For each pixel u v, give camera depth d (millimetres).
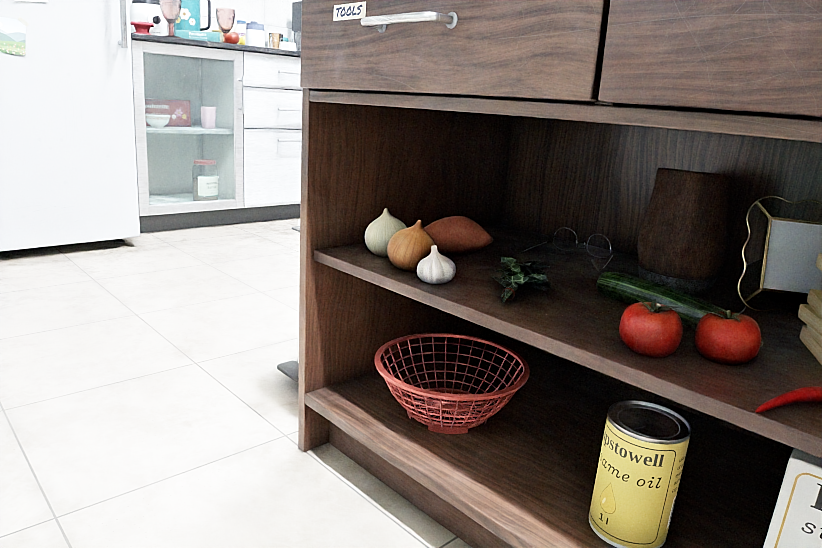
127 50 2190
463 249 986
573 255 1072
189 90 3000
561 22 564
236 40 2677
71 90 2094
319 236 989
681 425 710
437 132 1118
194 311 1737
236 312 1753
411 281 848
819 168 867
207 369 1379
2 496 895
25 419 1112
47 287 1851
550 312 755
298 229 1237
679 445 673
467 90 660
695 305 713
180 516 890
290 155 2996
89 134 2171
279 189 3000
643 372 593
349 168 998
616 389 1142
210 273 2113
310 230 974
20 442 1038
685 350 656
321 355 1054
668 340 618
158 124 2627
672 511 716
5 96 1958
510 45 610
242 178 2845
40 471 964
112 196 2282
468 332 1333
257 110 2813
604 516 722
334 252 980
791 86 433
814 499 569
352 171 1004
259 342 1552
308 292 1001
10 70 1949
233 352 1480
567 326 708
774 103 443
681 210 844
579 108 585
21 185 2056
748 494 832
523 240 1168
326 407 1005
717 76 470
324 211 984
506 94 623
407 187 1100
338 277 1038
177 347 1485
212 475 995
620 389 1143
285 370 1303
